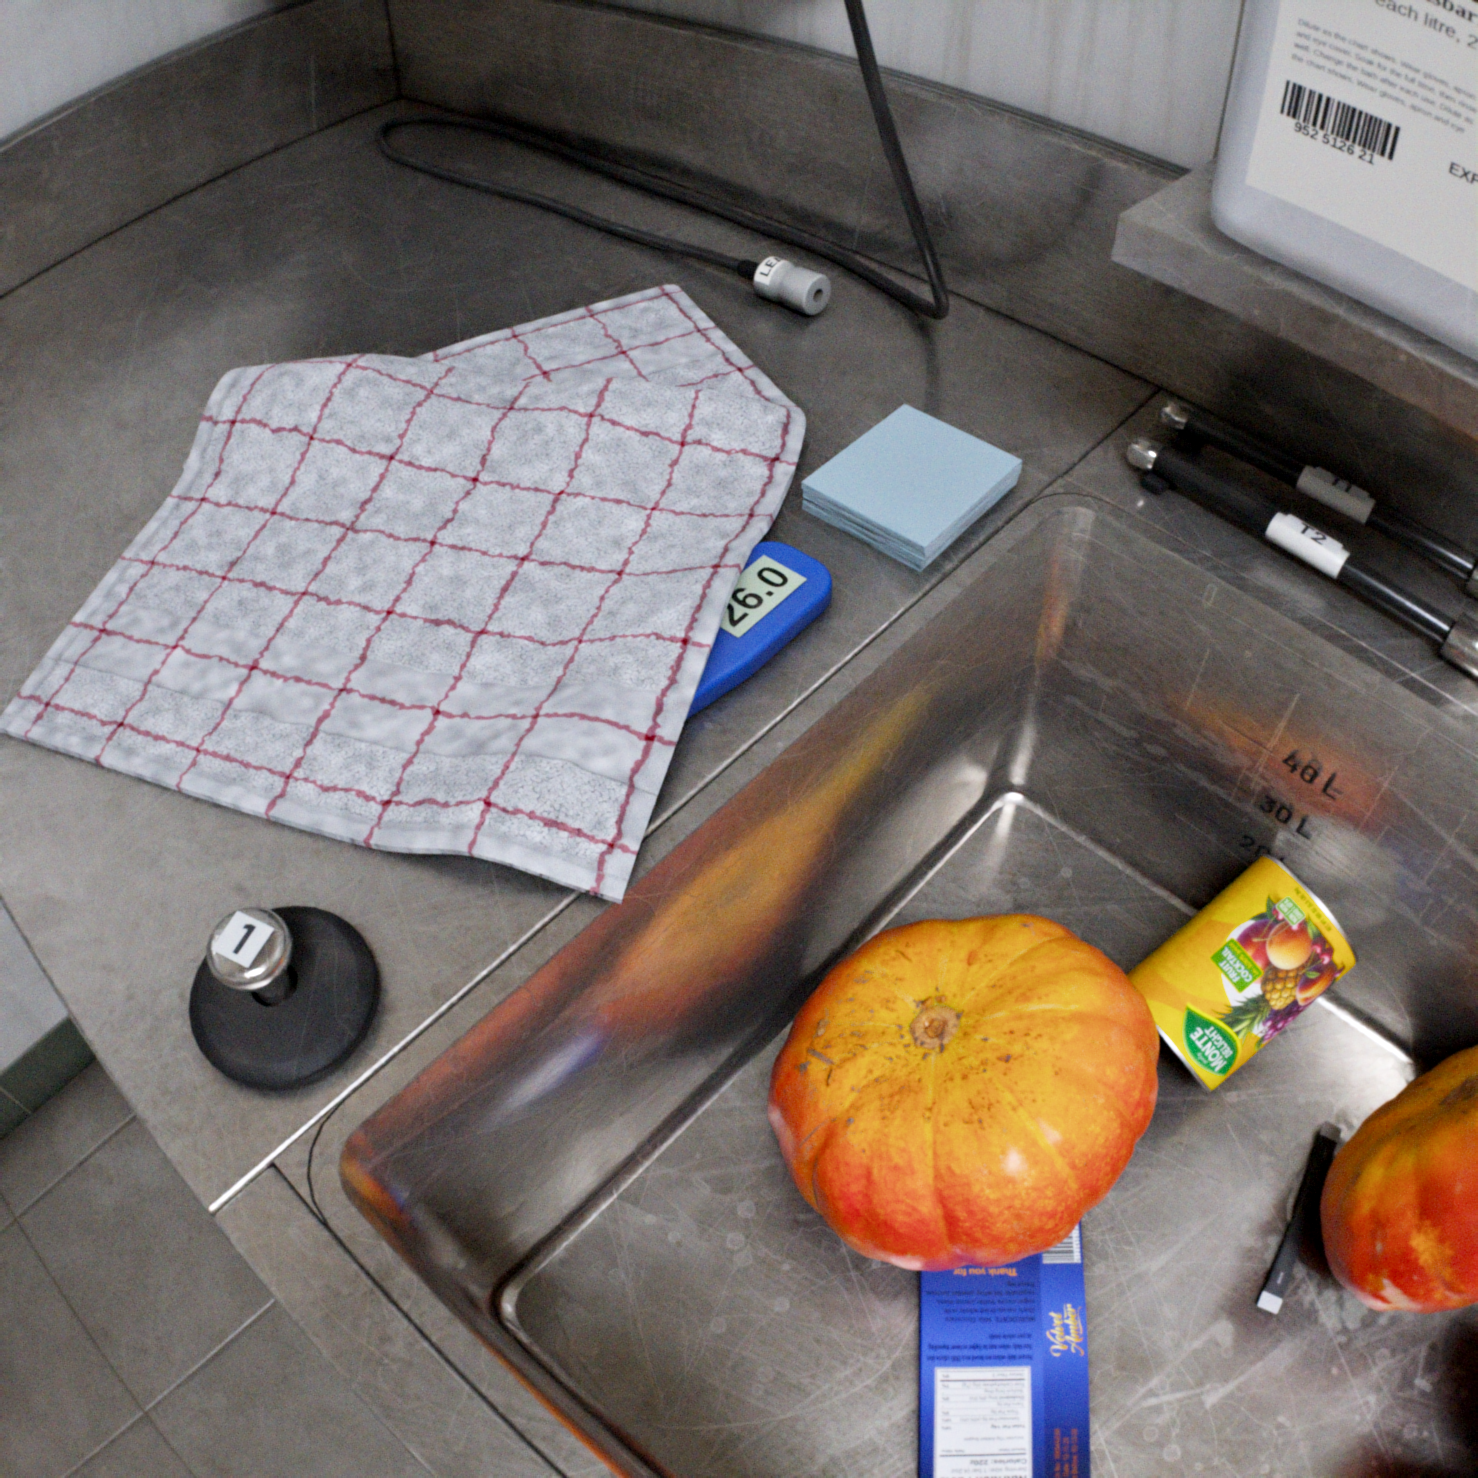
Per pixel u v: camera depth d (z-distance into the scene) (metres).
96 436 0.620
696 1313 0.529
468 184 0.795
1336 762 0.533
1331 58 0.329
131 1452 0.987
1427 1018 0.575
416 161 0.820
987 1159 0.459
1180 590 0.545
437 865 0.433
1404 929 0.556
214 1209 0.348
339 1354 0.319
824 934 0.614
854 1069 0.509
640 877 0.430
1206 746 0.590
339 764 0.459
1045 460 0.580
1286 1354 0.499
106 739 0.469
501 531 0.545
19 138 0.688
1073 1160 0.460
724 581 0.497
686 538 0.537
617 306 0.671
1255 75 0.356
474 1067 0.406
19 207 0.724
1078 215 0.590
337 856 0.436
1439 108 0.312
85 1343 1.063
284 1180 0.355
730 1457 0.484
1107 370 0.633
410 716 0.474
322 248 0.749
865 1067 0.508
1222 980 0.543
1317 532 0.519
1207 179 0.456
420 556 0.535
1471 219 0.329
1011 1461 0.470
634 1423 0.494
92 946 0.409
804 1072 0.523
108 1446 0.986
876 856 0.612
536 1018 0.422
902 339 0.652
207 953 0.362
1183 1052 0.543
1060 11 0.530
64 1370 1.038
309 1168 0.358
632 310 0.668
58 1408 1.005
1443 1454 0.448
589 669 0.474
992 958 0.528
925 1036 0.513
